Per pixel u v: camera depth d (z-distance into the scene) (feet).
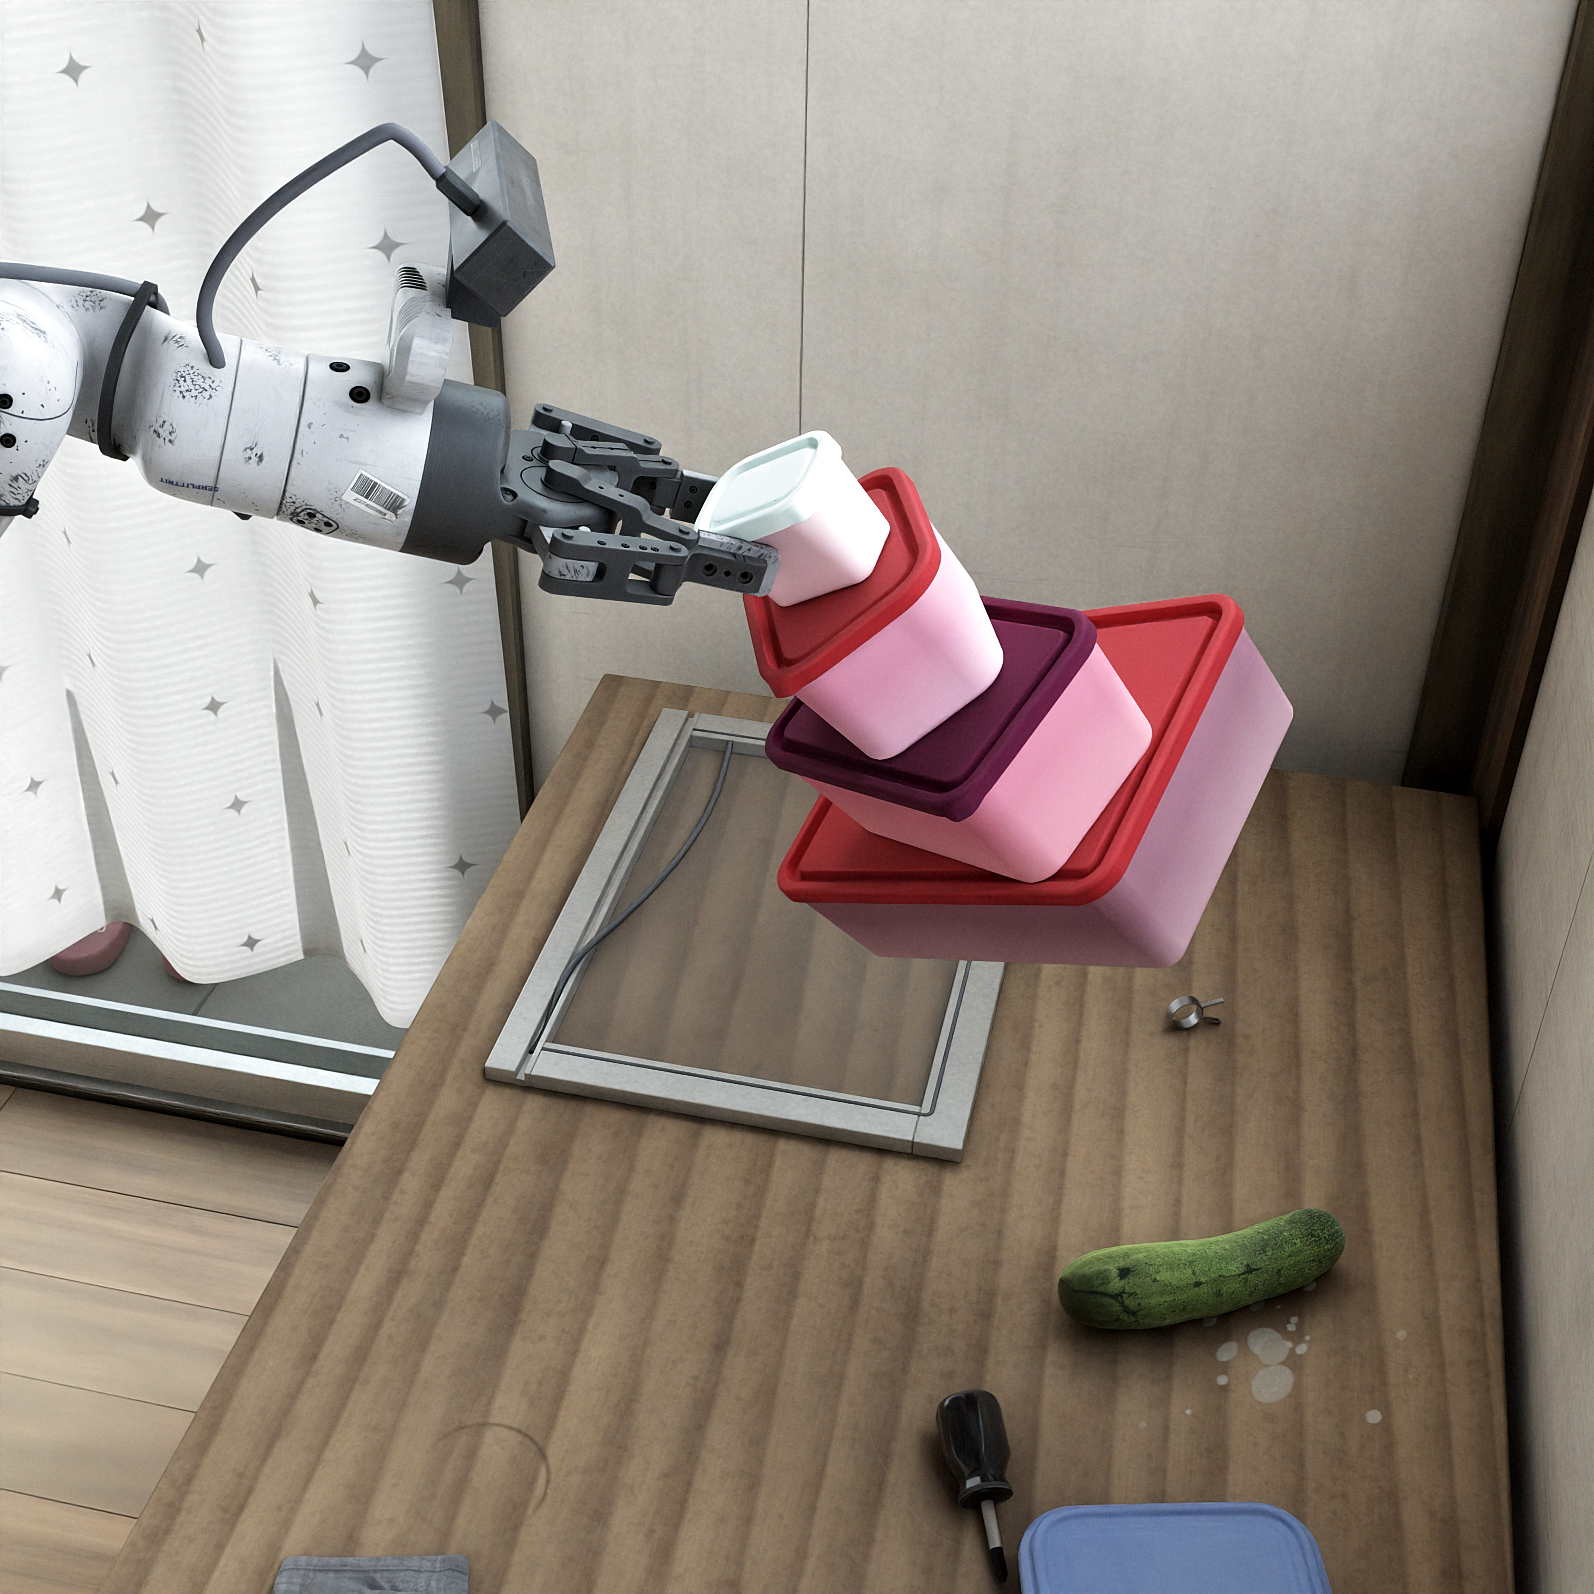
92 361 2.860
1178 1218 4.036
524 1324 3.806
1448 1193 4.101
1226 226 4.716
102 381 2.872
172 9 4.902
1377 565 5.111
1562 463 4.650
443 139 4.888
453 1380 3.705
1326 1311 3.864
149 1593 3.366
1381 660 5.258
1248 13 4.445
